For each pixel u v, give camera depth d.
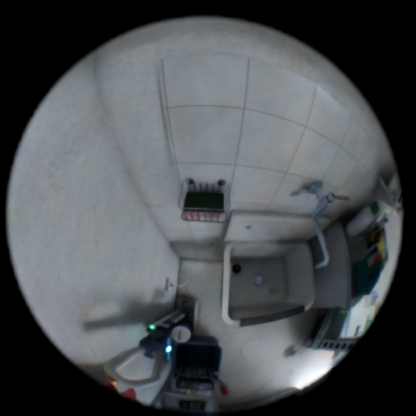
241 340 0.768
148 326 0.435
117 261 0.317
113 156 0.272
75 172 0.156
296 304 0.524
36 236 0.065
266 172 0.322
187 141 0.267
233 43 0.061
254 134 0.236
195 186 0.394
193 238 0.748
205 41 0.062
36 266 0.051
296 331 0.710
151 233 0.581
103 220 0.265
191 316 0.893
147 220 0.536
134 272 0.411
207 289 1.066
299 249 0.679
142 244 0.490
